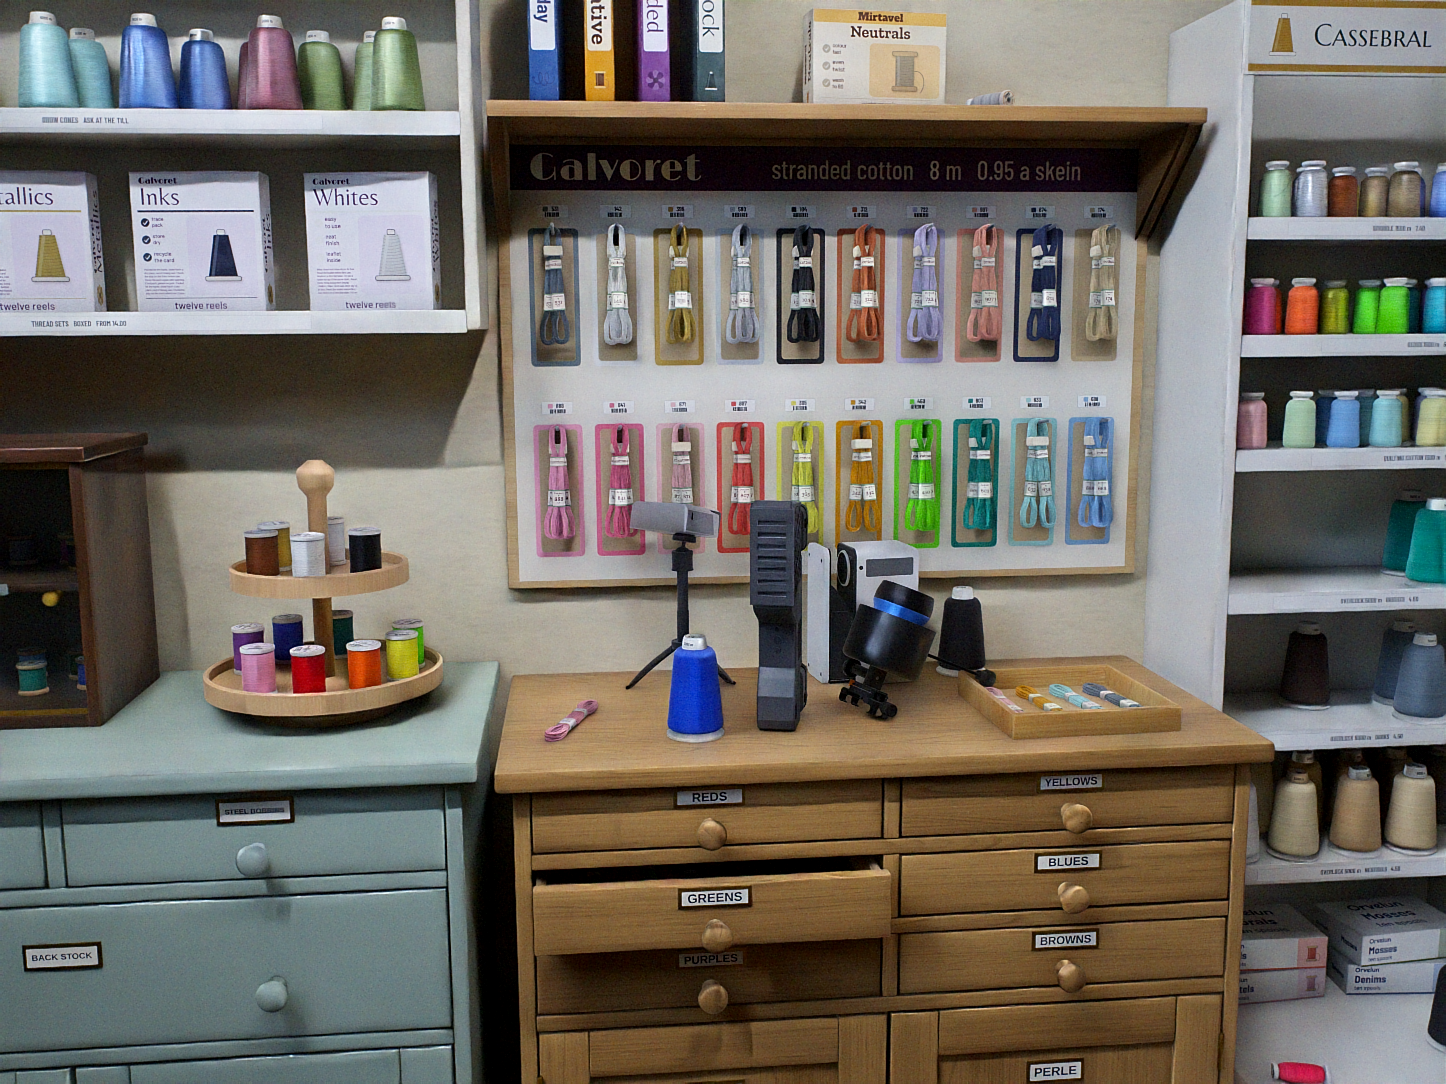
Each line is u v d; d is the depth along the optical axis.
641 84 1.569
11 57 1.640
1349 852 1.793
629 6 1.712
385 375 1.750
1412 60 1.607
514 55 1.707
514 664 1.825
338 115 1.533
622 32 1.716
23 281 1.584
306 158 1.692
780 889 1.430
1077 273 1.801
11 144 1.626
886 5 1.744
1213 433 1.685
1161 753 1.486
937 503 1.829
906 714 1.618
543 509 1.776
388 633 1.555
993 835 1.500
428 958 1.433
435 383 1.758
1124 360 1.826
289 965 1.419
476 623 1.811
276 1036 1.429
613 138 1.714
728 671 1.828
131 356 1.714
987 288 1.749
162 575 1.759
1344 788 1.793
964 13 1.756
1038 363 1.814
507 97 1.714
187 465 1.741
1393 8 1.595
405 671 1.549
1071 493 1.846
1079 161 1.779
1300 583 1.787
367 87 1.615
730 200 1.740
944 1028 1.529
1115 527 1.860
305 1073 1.439
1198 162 1.708
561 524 1.744
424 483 1.776
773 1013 1.505
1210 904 1.540
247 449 1.746
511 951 1.885
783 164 1.740
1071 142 1.774
